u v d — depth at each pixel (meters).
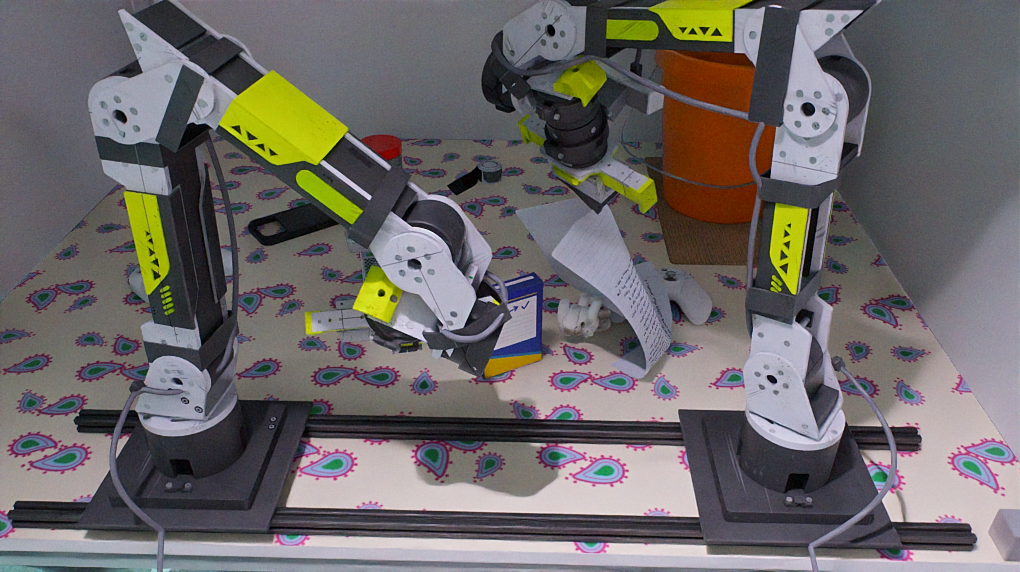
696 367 1.034
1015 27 0.918
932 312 1.097
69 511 0.807
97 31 1.391
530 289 0.973
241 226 1.338
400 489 0.860
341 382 1.006
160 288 0.700
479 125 1.627
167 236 0.667
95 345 1.068
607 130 0.833
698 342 1.078
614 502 0.846
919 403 0.978
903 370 1.030
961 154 1.030
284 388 0.997
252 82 0.621
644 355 1.052
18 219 1.188
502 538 0.802
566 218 0.996
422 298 0.654
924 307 1.120
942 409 0.969
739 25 0.637
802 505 0.786
